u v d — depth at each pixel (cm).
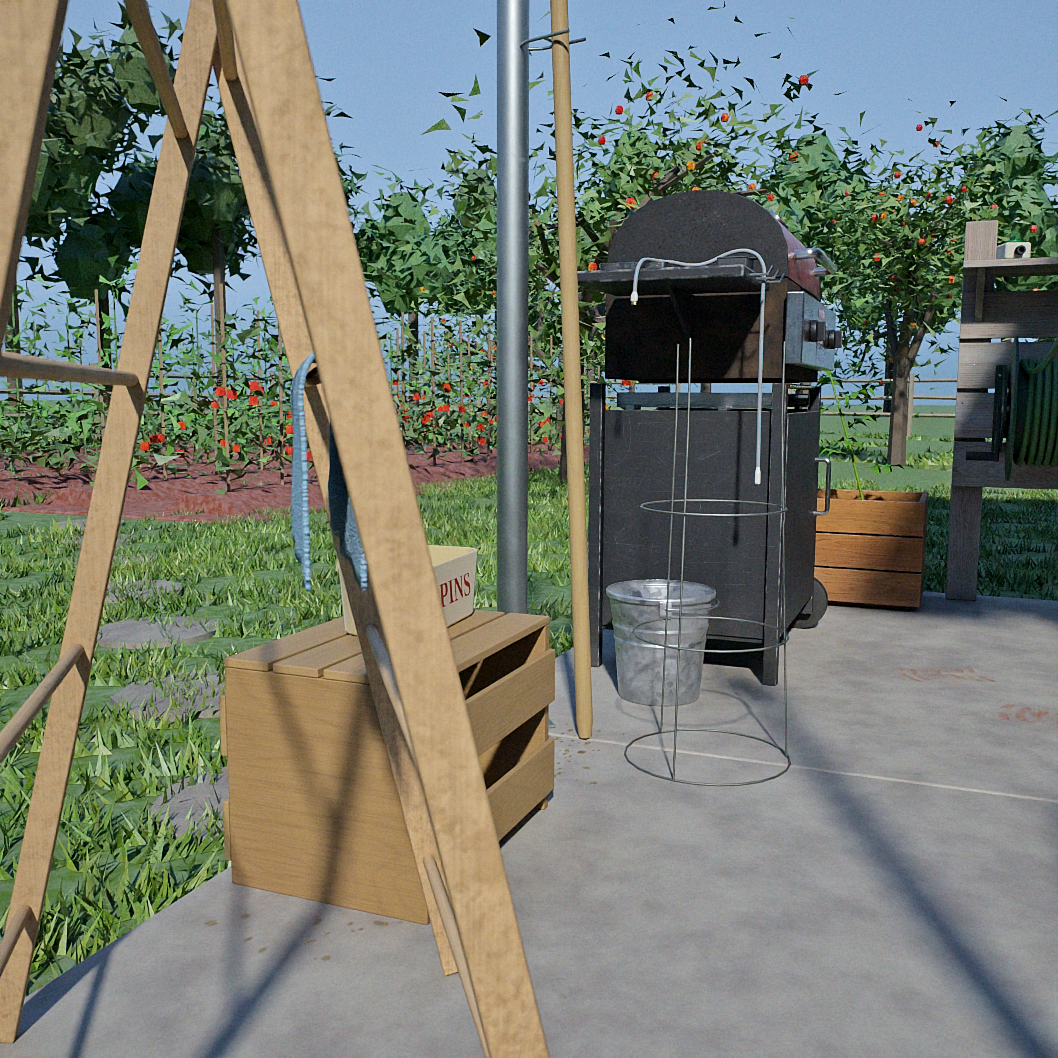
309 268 44.2
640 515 238.6
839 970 115.8
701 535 233.8
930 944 121.4
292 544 558.5
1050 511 742.1
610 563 242.7
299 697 128.3
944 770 178.3
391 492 46.2
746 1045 102.3
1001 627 290.4
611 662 250.1
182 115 90.1
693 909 129.5
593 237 890.5
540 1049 51.3
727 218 224.2
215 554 508.1
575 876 138.2
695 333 229.8
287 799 130.8
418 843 111.5
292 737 129.4
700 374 230.4
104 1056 100.2
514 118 188.1
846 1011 108.1
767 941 121.9
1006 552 540.7
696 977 114.3
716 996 110.7
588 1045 102.2
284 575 445.4
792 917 127.6
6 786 207.2
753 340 225.3
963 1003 109.6
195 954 118.5
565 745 190.3
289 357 102.2
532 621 154.2
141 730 239.6
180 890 167.7
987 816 158.7
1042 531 637.6
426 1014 107.2
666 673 212.9
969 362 318.8
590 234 883.6
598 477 239.6
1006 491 864.8
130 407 97.3
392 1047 101.7
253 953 118.8
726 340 227.4
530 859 143.3
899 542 307.4
